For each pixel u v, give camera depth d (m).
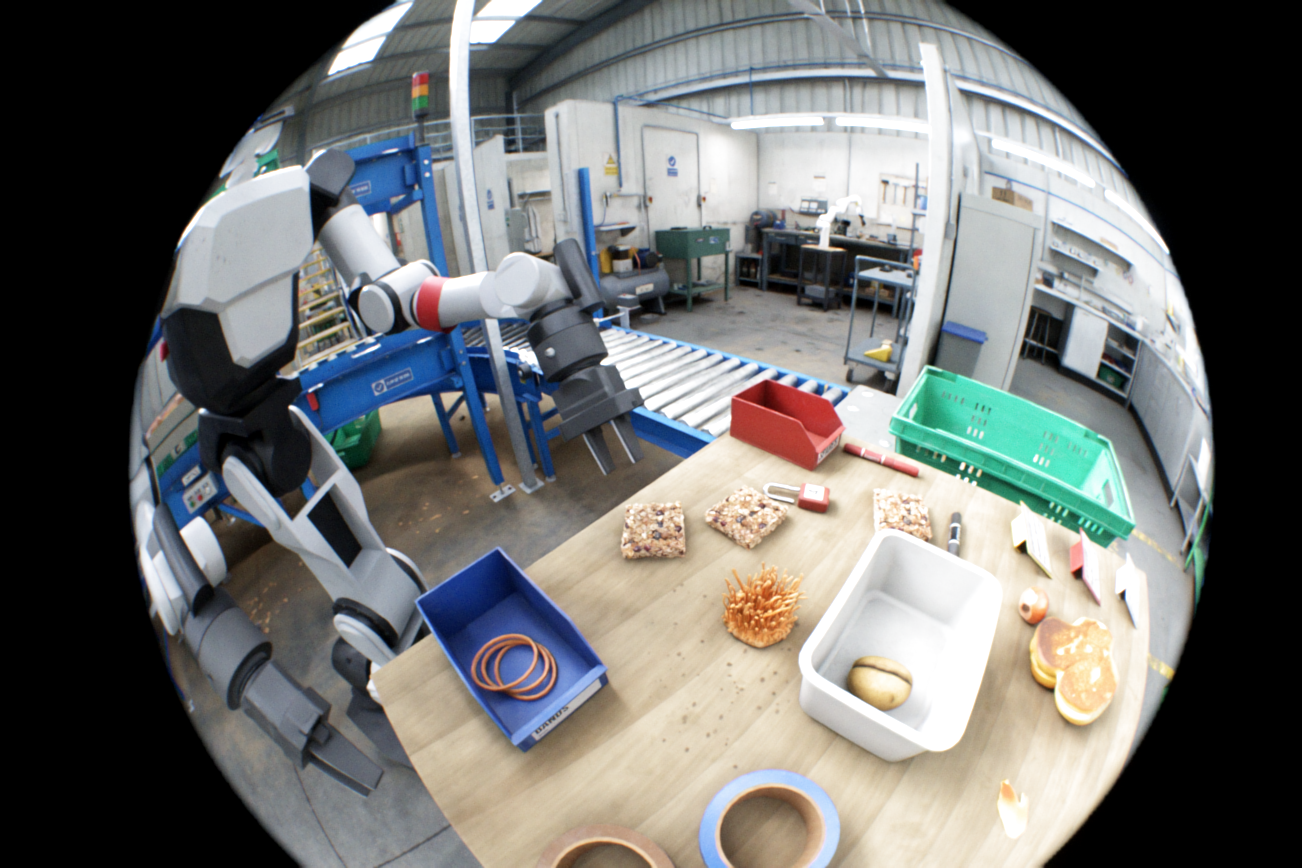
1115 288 2.480
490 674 0.373
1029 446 0.842
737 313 4.458
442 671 0.375
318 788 0.687
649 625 0.429
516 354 1.685
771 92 4.304
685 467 0.667
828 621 0.322
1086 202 2.220
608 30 4.962
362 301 0.467
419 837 0.677
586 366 0.480
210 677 0.134
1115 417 2.464
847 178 4.379
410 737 0.307
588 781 0.292
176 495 0.691
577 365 0.473
